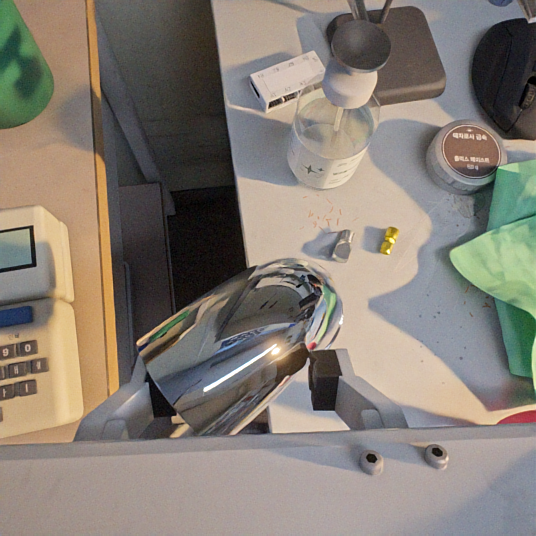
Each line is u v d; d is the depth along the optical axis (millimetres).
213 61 678
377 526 104
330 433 127
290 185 386
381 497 110
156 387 156
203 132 866
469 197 397
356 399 154
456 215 391
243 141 392
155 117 795
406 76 404
